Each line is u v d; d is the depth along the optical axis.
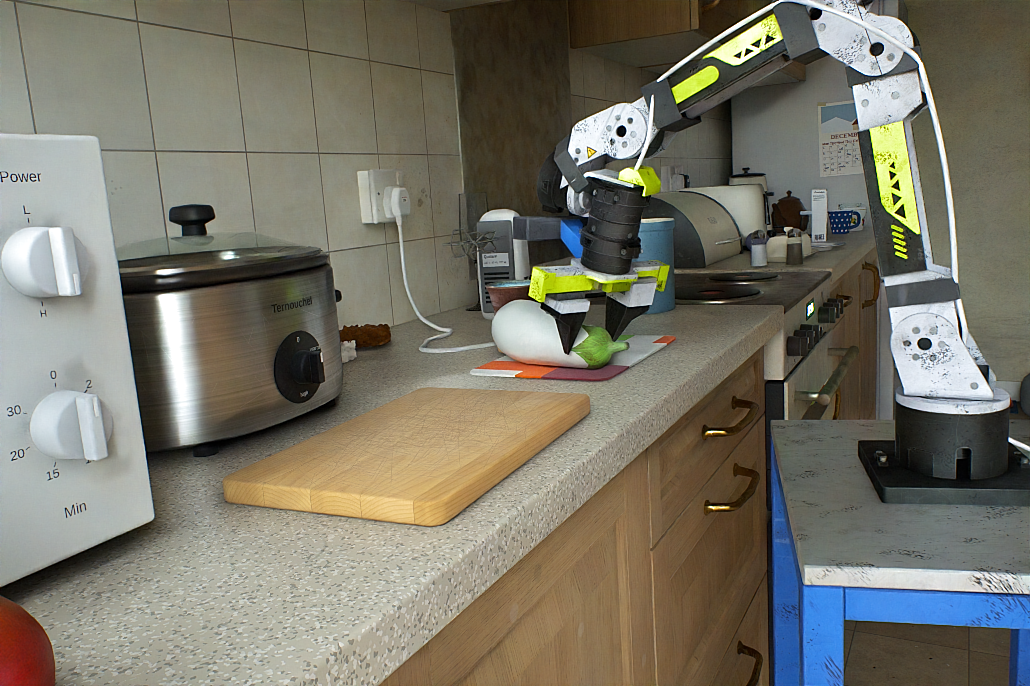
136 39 1.011
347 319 1.368
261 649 0.419
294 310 0.804
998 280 3.972
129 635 0.442
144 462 0.555
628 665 0.889
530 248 1.925
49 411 0.482
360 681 0.432
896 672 1.928
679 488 1.026
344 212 1.355
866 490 0.787
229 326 0.745
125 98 1.000
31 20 0.898
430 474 0.610
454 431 0.717
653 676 0.954
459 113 1.644
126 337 0.541
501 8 1.780
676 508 1.017
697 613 1.113
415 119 1.522
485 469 0.615
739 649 1.313
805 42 0.767
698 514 1.103
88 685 0.397
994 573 0.614
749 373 1.369
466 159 1.671
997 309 3.996
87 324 0.517
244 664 0.406
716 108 3.314
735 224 2.389
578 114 2.152
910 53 0.723
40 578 0.520
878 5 3.071
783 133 3.298
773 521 1.029
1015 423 0.957
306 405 0.825
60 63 0.927
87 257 0.492
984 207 3.944
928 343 0.775
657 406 0.840
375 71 1.416
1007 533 0.677
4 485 0.475
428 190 1.564
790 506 0.763
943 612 0.628
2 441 0.473
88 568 0.530
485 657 0.629
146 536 0.577
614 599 0.855
